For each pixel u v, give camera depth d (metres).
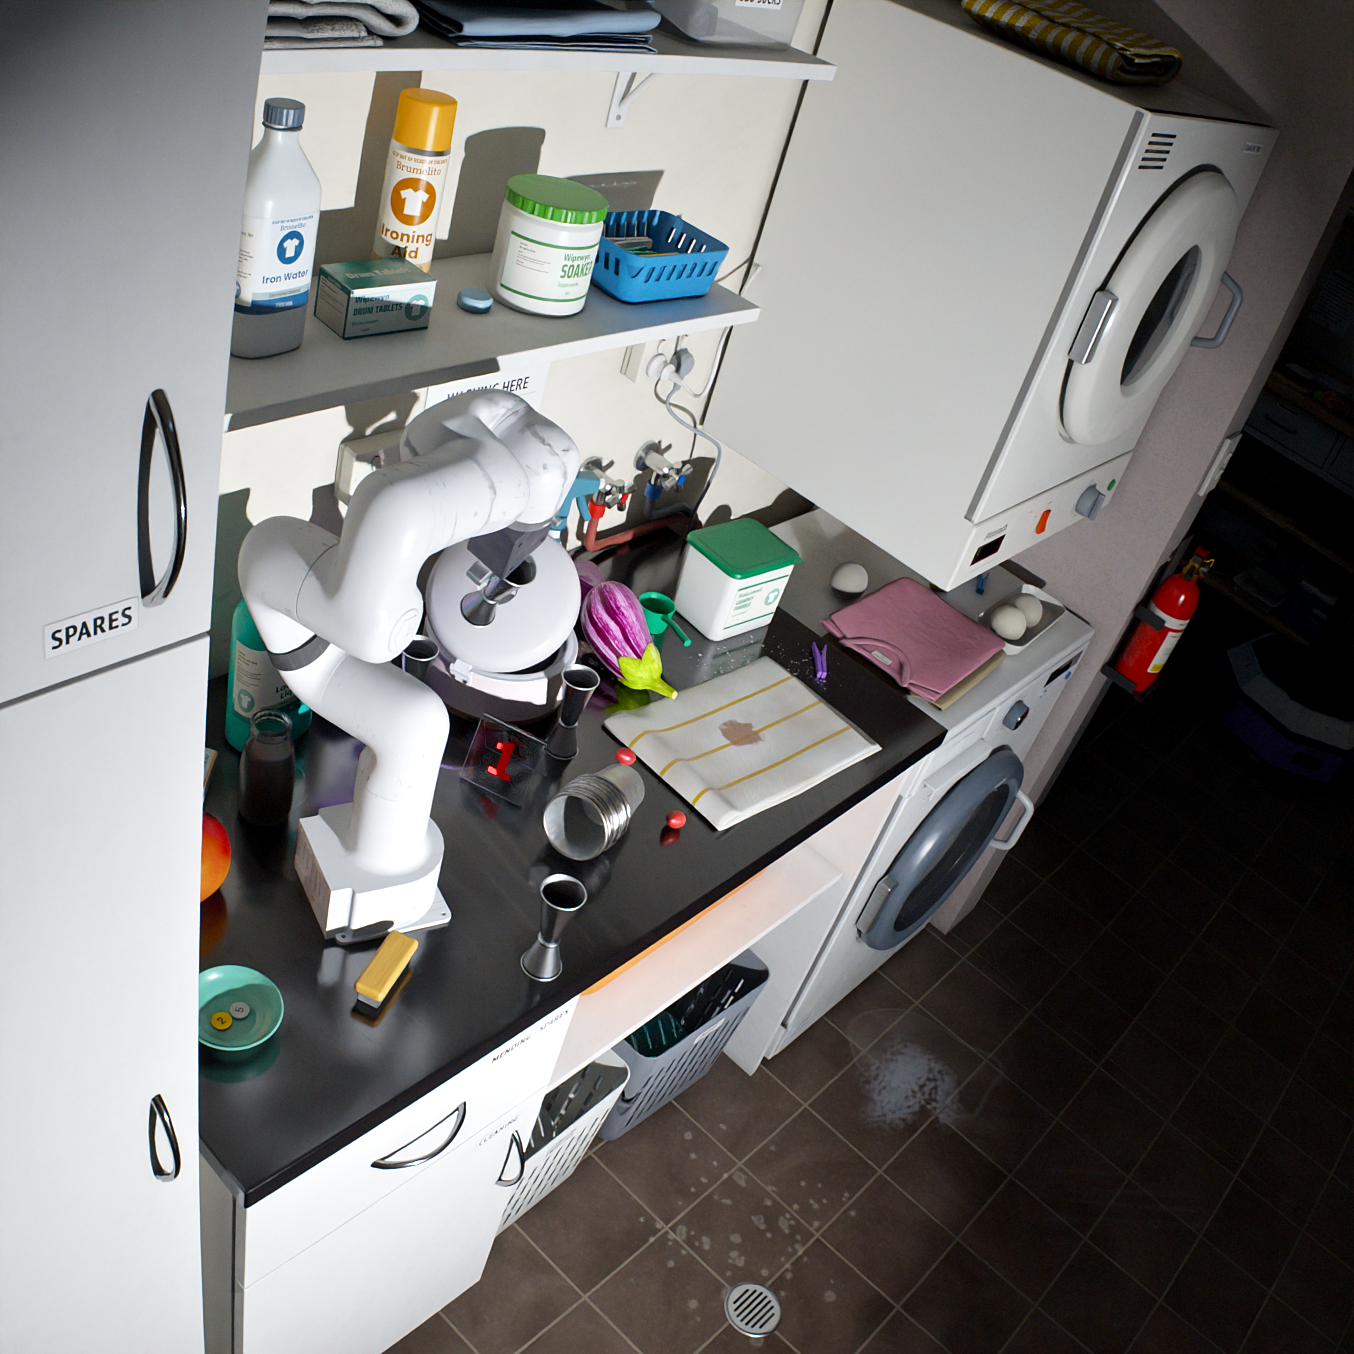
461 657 1.561
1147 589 2.319
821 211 1.789
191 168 0.536
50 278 0.516
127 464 0.606
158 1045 0.911
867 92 1.677
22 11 0.435
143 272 0.550
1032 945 2.889
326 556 1.045
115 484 0.607
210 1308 1.318
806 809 1.667
